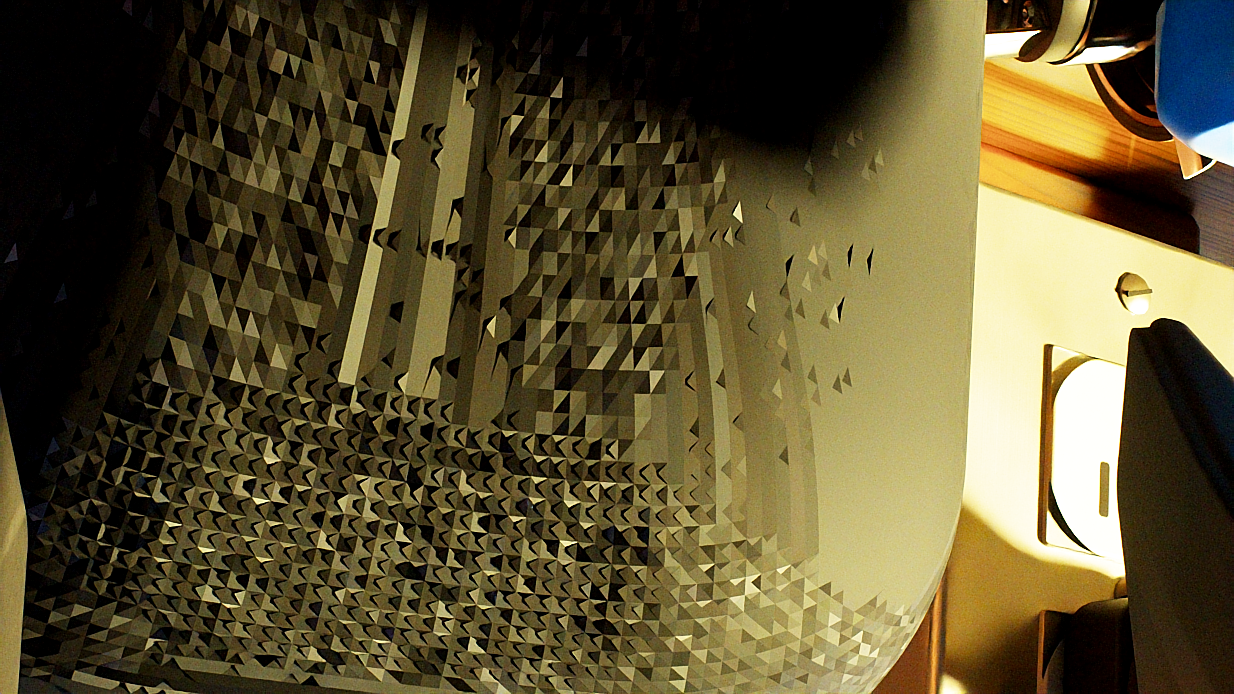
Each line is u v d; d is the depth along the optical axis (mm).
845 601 151
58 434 134
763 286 145
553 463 139
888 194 155
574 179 143
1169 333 112
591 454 140
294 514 137
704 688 148
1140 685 115
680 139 146
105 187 136
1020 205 306
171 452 134
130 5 140
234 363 135
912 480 154
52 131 138
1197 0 110
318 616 139
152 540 136
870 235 153
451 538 139
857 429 148
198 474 135
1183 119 110
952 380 161
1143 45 247
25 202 137
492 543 139
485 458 138
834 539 148
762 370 144
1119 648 281
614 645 144
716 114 147
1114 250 314
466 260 140
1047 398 301
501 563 140
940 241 160
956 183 165
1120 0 241
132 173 137
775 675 150
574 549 140
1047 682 288
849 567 150
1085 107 348
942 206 161
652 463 141
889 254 154
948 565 285
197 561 137
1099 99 344
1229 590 98
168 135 138
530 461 139
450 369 138
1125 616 282
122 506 135
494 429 138
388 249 139
